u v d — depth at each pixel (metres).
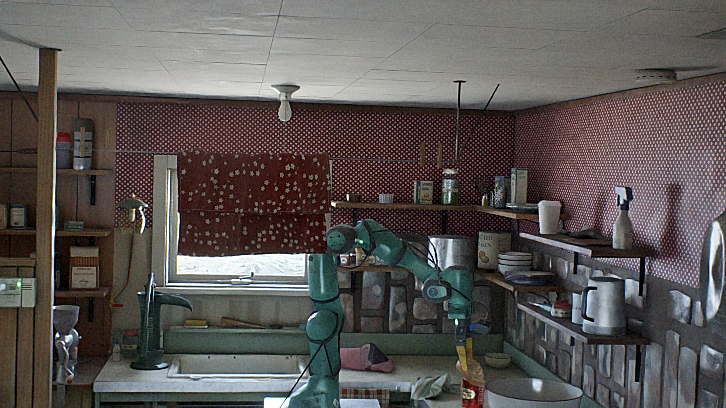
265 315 4.600
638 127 3.245
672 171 2.981
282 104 3.605
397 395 4.111
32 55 2.798
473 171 4.697
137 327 4.525
